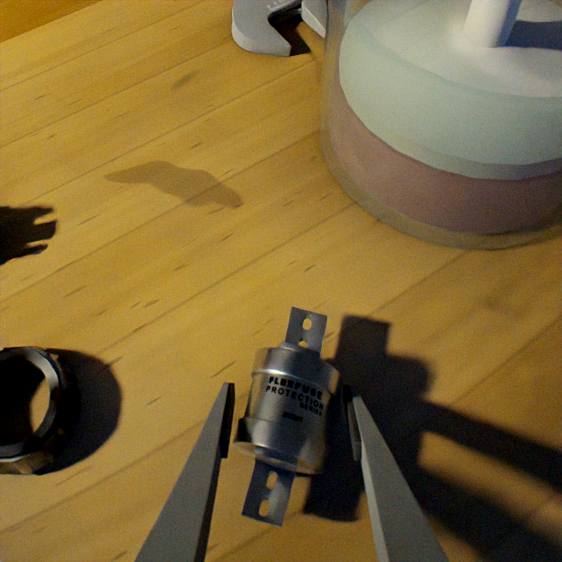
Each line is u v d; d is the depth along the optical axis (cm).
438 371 19.4
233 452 18.6
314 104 27.9
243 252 23.2
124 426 19.5
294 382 17.2
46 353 20.5
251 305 21.8
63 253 24.2
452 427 18.1
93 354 21.3
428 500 16.8
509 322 20.1
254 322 21.3
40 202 26.1
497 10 19.2
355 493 17.3
